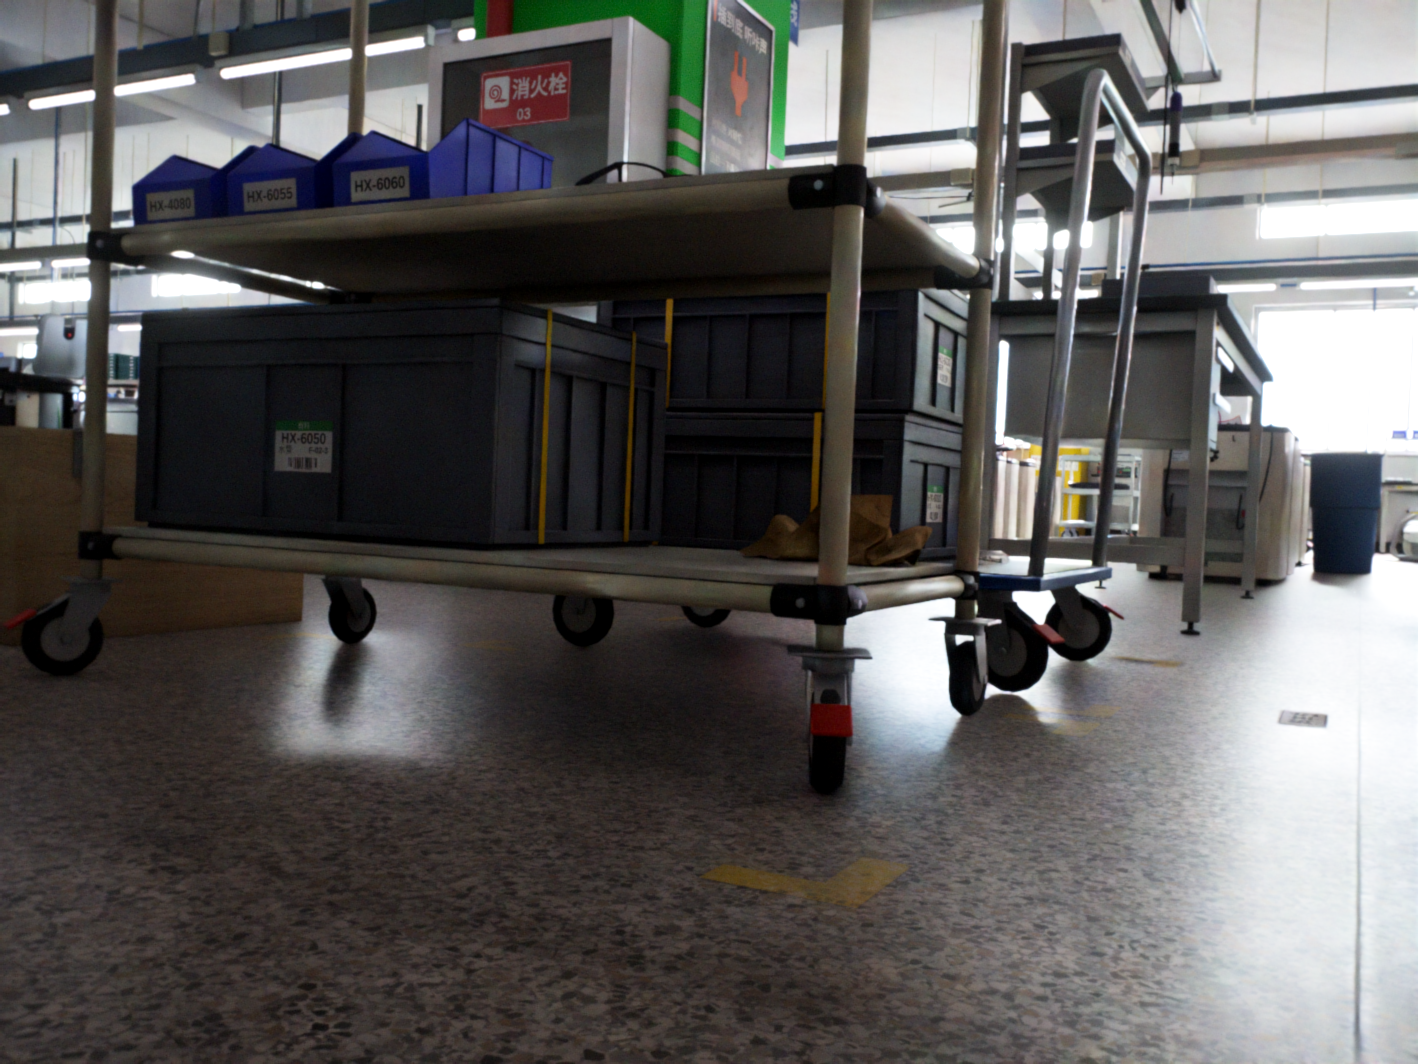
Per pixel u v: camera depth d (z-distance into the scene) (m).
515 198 1.393
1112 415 2.309
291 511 1.605
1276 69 11.666
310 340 1.589
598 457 1.665
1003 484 9.837
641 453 1.764
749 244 1.570
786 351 2.138
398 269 1.857
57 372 11.596
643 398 1.761
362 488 1.551
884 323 2.073
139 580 2.150
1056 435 1.865
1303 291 13.910
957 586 1.563
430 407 1.503
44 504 1.988
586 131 3.608
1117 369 2.304
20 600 1.960
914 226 1.350
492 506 1.456
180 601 2.227
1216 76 4.556
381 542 1.545
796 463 2.125
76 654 1.695
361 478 1.552
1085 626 2.334
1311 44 11.024
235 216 1.589
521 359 1.503
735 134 3.796
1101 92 1.910
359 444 1.553
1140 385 3.092
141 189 1.701
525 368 1.511
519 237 1.587
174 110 12.369
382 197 1.515
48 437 1.990
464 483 1.480
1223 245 14.279
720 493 2.190
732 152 3.784
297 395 1.599
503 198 1.400
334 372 1.571
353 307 1.547
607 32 3.326
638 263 1.729
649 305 2.256
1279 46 11.101
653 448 1.778
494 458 1.455
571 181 3.632
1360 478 7.239
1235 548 4.531
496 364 1.450
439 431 1.497
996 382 3.208
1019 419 3.226
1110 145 3.150
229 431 1.654
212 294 21.561
